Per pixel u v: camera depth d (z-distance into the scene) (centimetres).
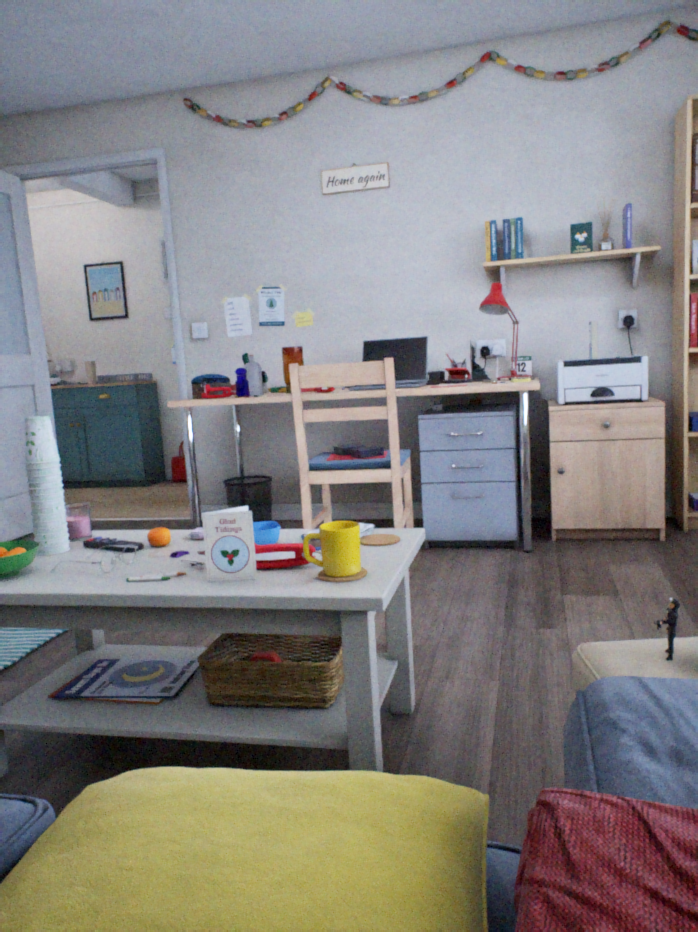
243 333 417.4
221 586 147.4
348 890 47.8
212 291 418.1
